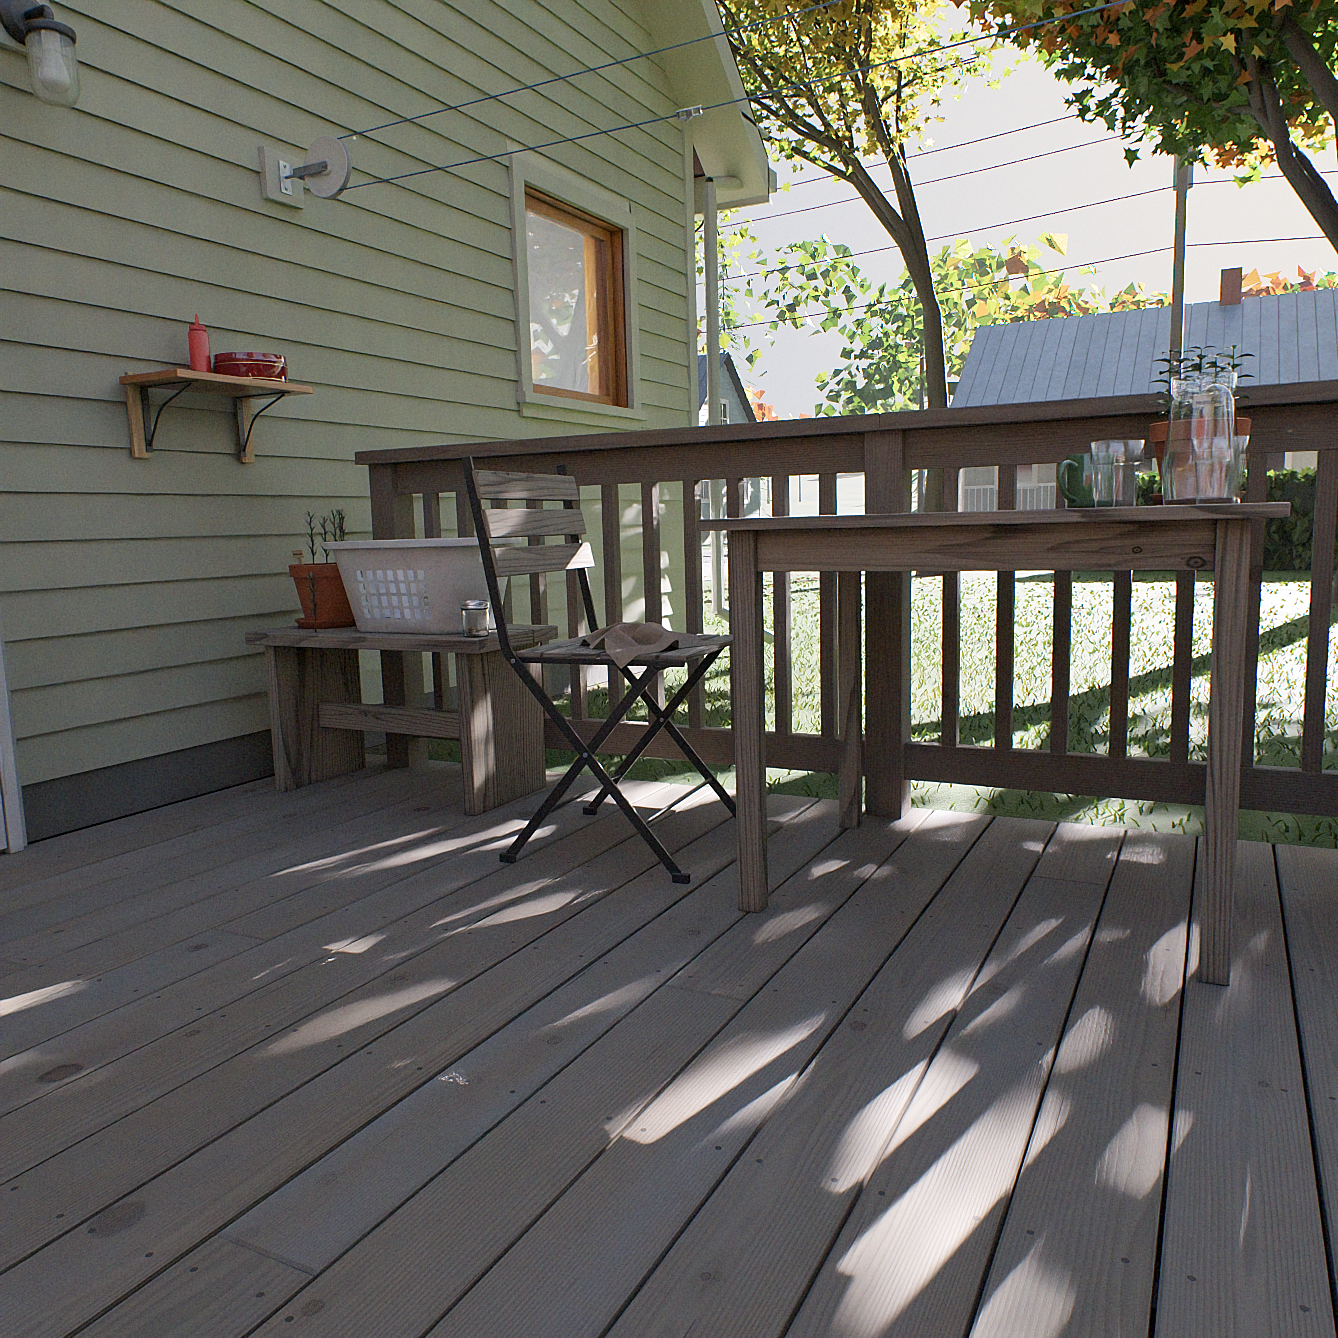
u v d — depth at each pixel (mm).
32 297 2512
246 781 3248
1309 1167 1161
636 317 4994
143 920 2009
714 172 5618
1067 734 2381
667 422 5351
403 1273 1034
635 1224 1097
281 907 2058
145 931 1952
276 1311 998
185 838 2547
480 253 3989
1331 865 2131
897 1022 1519
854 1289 996
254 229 3066
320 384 3316
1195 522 1554
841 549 1805
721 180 5525
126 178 2712
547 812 2239
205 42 2898
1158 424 1957
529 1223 1109
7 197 2451
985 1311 964
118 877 2276
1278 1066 1372
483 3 3947
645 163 5064
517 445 2876
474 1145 1250
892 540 1763
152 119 2763
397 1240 1082
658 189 5181
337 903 2071
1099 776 2348
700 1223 1096
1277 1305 962
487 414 4061
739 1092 1345
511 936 1879
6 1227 1120
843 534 1800
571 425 4581
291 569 2959
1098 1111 1281
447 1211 1126
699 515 2741
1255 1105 1284
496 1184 1170
